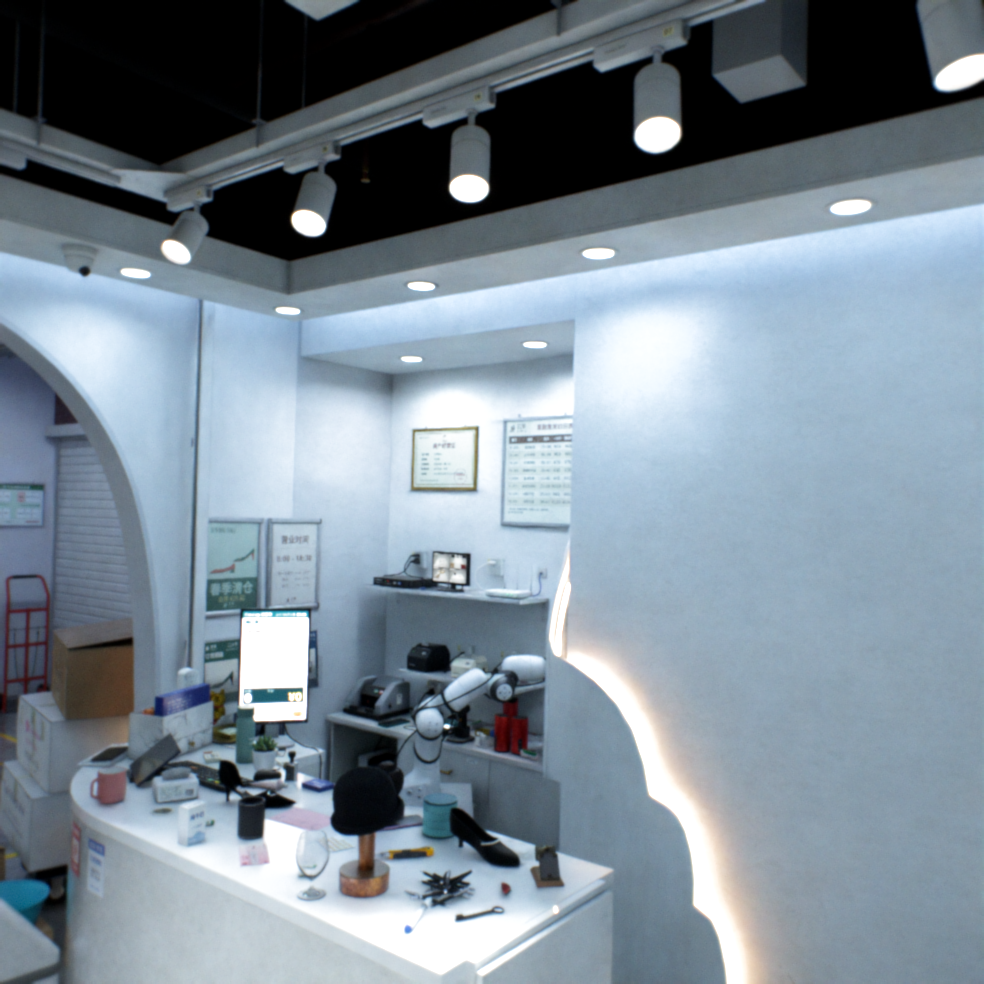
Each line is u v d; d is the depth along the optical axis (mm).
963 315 2602
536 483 4320
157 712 3226
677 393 3159
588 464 3378
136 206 3395
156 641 3816
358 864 2206
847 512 2788
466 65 1913
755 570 2964
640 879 3127
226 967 2238
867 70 2481
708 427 3083
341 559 4661
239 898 2215
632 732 3169
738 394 3019
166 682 3860
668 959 3053
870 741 2725
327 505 4581
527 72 1877
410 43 3522
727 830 2997
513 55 1852
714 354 3077
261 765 3143
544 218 2878
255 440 4220
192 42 3557
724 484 3040
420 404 4816
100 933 2610
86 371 3565
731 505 3023
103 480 7586
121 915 2543
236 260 3461
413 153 3550
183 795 2812
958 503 2596
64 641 4120
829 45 2547
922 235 2677
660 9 1670
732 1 1600
